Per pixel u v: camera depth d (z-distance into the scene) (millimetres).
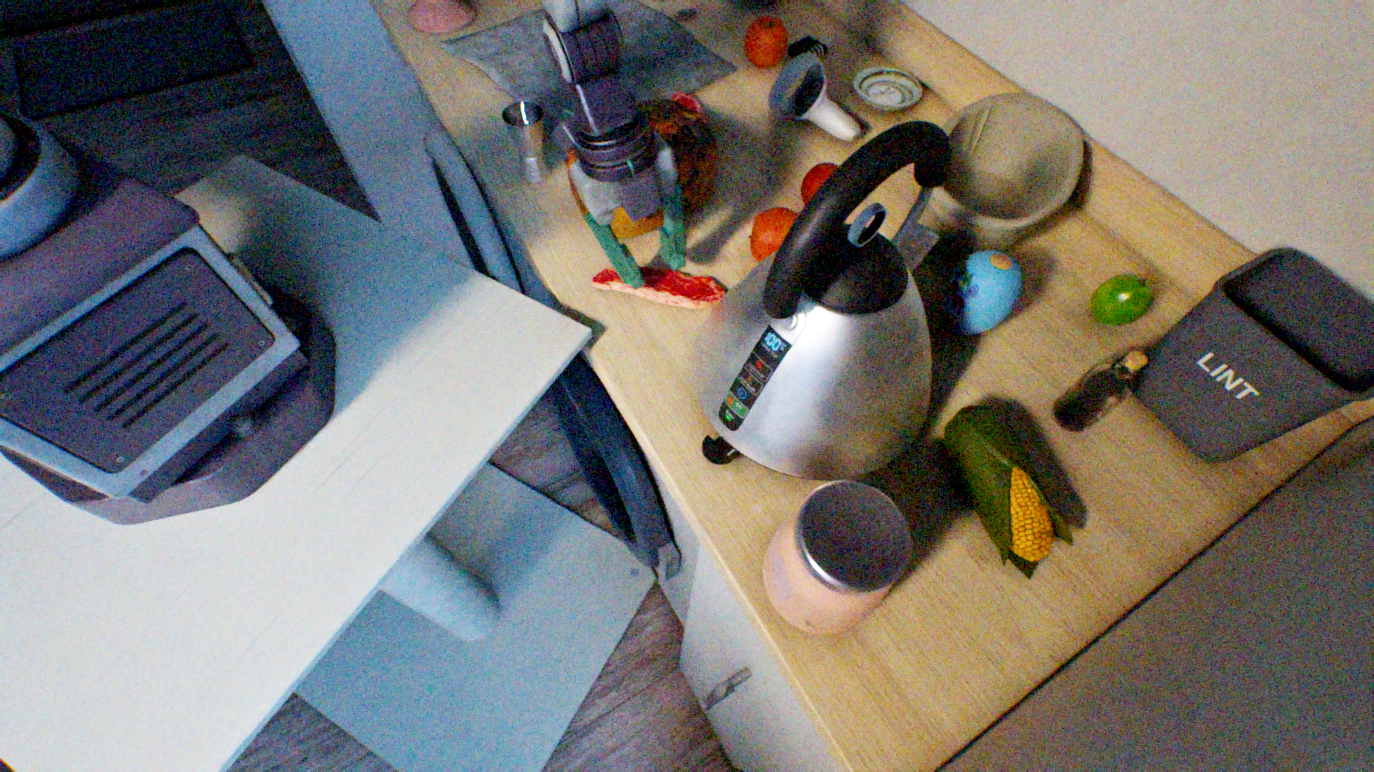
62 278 329
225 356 427
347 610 450
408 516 490
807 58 753
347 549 473
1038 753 350
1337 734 201
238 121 2162
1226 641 327
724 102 839
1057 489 555
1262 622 320
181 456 440
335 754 1188
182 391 411
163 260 367
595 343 614
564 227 697
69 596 445
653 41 902
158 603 446
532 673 1269
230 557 466
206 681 421
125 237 347
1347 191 555
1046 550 481
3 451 453
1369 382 490
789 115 820
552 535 1425
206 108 2190
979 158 764
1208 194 650
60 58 2287
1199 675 309
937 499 544
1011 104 719
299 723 1212
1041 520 482
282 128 2155
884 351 448
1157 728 285
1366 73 514
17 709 407
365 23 1220
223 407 447
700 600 696
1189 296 692
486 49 866
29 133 349
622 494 880
